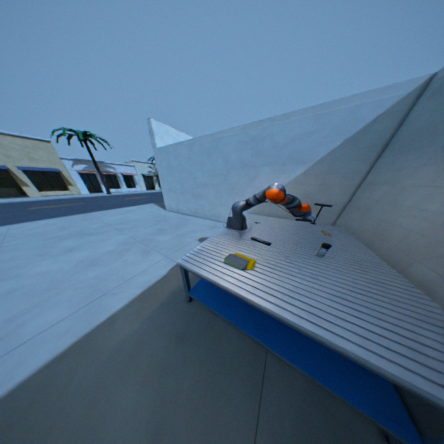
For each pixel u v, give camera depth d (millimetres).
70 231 2625
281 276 687
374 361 357
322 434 514
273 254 886
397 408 482
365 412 473
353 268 750
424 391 309
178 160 3127
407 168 1001
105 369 692
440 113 893
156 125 3203
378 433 517
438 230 683
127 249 1926
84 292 1174
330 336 415
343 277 672
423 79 1086
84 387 631
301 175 1865
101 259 1676
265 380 654
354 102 1331
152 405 580
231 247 980
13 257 1717
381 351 378
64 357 739
